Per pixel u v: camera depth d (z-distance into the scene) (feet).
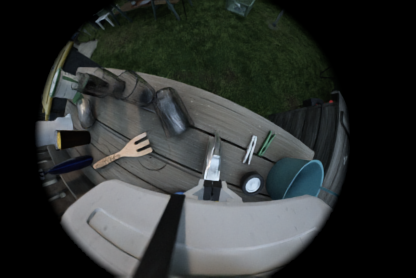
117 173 1.001
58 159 0.863
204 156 0.883
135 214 0.165
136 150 0.920
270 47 2.850
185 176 0.915
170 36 3.304
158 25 3.268
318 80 2.584
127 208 0.175
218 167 0.613
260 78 3.153
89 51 3.864
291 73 2.921
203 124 0.867
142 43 3.369
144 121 0.915
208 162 0.630
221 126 0.853
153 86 0.886
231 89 3.262
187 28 3.239
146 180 0.962
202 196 0.336
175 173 0.923
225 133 0.854
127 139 0.953
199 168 0.895
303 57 2.658
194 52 3.247
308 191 0.559
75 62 1.127
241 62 3.179
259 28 2.786
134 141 0.910
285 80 3.008
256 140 0.829
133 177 0.977
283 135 0.794
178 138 0.894
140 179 0.973
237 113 0.831
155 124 0.906
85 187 0.919
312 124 1.255
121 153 0.930
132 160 0.962
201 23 3.149
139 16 3.235
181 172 0.916
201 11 3.052
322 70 2.416
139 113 0.915
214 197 0.336
